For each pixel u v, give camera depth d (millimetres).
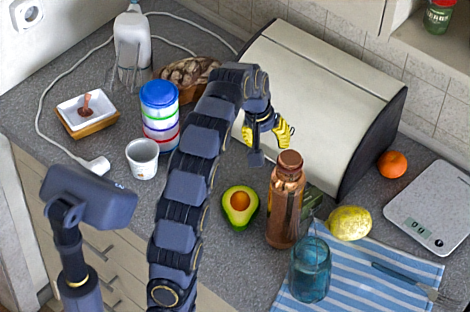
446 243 1724
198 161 1061
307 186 1833
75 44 2105
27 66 2006
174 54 2092
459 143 1861
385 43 1826
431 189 1816
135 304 2168
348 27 1873
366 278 1681
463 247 1741
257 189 1823
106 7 2131
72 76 2031
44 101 1974
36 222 2302
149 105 1740
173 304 1111
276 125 1368
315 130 1775
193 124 1086
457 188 1820
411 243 1743
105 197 944
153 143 1814
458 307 1648
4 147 2097
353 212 1701
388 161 1823
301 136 1791
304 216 1761
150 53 1961
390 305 1645
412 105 1888
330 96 1783
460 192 1813
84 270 1028
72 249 973
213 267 1690
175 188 1056
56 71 2040
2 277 2430
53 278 2519
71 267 1006
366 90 1883
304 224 1766
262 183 1834
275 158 1855
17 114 1944
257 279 1675
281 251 1720
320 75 1813
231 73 1167
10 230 2277
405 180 1853
